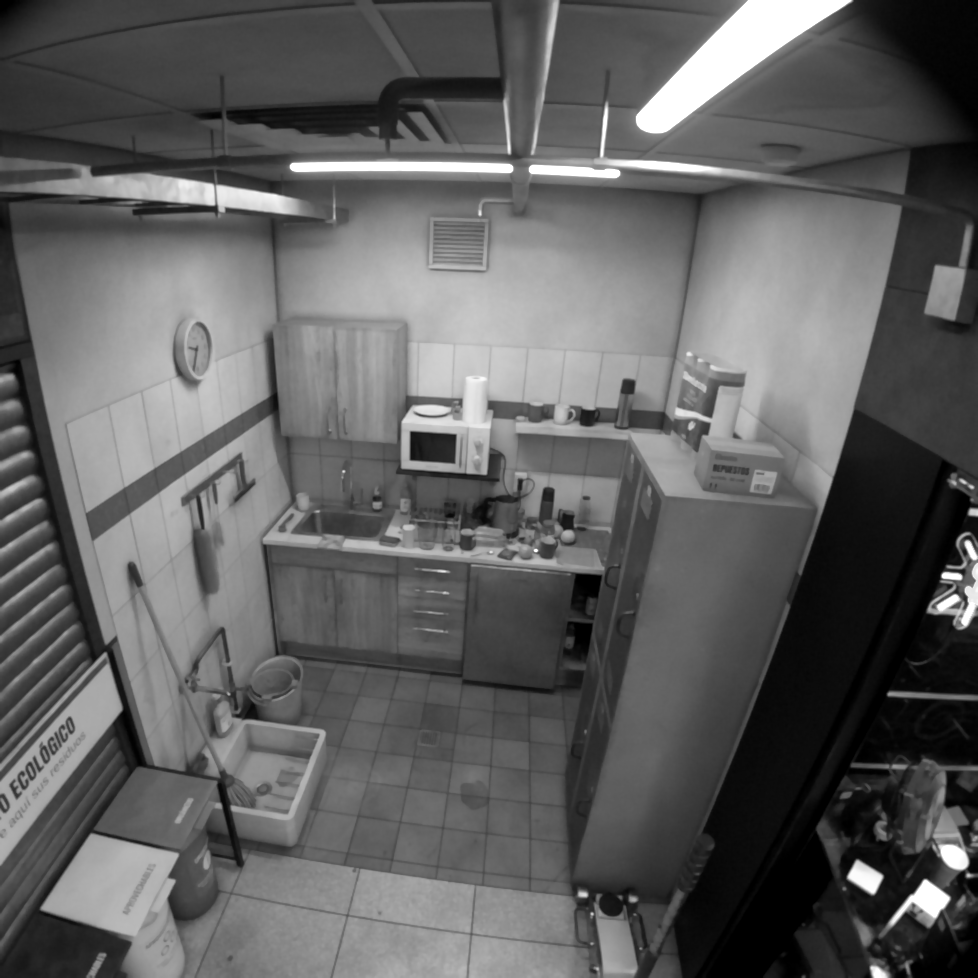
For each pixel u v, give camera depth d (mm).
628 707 1912
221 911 2242
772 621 1702
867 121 991
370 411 3134
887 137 1076
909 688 1541
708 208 2599
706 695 1851
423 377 3297
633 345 3073
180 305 2269
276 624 3571
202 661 2721
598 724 2192
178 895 2100
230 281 2660
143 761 2212
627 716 1929
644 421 3237
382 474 3592
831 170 1491
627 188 2733
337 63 952
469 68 970
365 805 2751
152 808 2027
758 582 1654
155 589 2282
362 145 1714
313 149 1920
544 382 3219
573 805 2542
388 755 3032
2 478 1496
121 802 2039
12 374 1496
